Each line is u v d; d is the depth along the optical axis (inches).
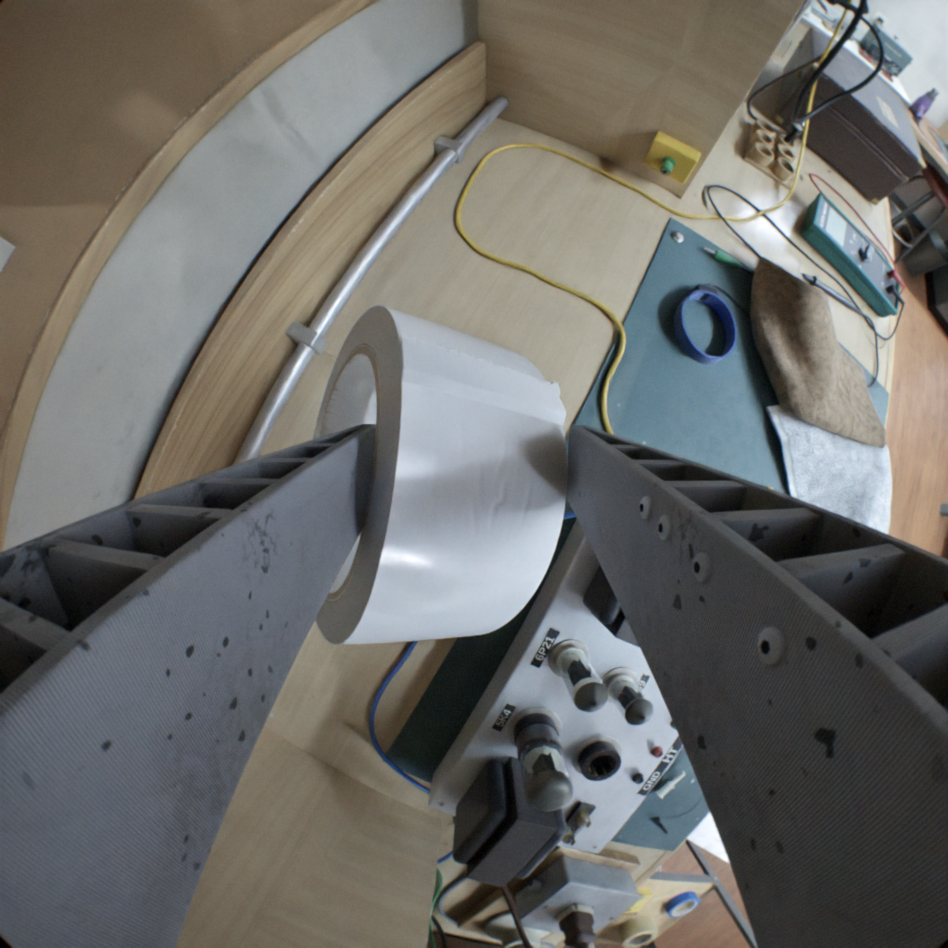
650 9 6.36
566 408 13.47
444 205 14.16
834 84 9.21
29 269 3.68
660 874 26.64
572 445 3.99
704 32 6.25
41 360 4.77
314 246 10.90
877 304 13.06
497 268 13.90
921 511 47.29
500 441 3.71
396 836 10.39
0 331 3.61
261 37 4.68
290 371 12.17
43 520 6.45
